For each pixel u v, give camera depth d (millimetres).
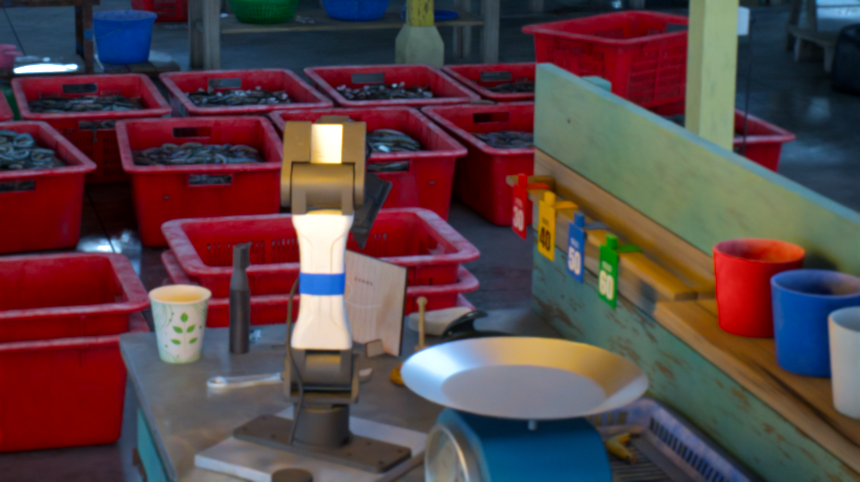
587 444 1776
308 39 9154
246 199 5411
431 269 3943
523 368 1883
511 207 5627
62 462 3828
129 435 3976
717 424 2083
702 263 2103
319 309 2091
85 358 3841
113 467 3802
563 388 1826
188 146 5924
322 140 2139
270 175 5397
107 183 6214
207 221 4218
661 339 2227
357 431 2176
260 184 5401
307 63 8484
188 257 3915
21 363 3814
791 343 1692
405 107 6176
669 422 2148
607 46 5995
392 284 2467
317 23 8084
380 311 2487
